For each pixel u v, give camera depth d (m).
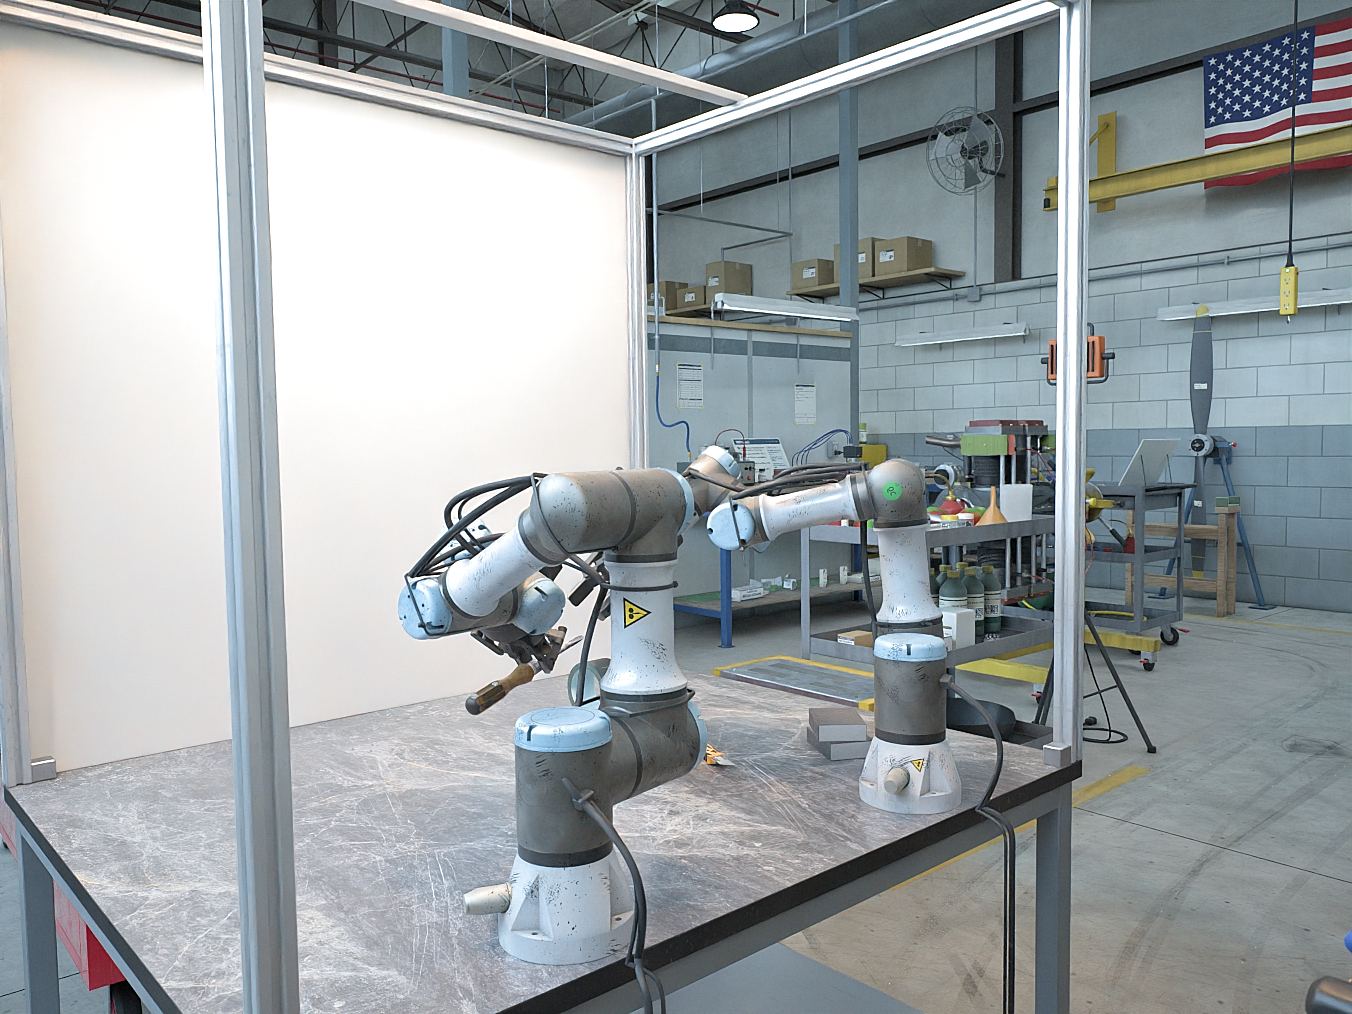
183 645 1.602
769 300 6.490
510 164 1.954
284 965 0.728
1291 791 3.407
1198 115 7.464
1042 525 3.362
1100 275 7.922
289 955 0.730
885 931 2.477
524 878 0.945
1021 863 2.861
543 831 0.935
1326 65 6.667
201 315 1.600
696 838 1.212
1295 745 3.908
